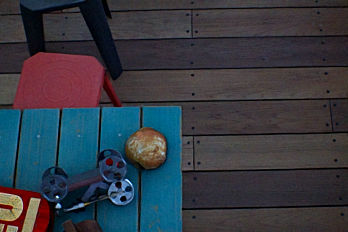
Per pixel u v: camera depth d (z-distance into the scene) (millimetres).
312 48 2706
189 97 2625
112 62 2599
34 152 1712
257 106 2594
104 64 2710
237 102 2605
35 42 2427
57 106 2107
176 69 2692
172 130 1725
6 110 1772
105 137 1723
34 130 1741
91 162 1693
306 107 2583
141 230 1605
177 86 2649
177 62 2700
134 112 1753
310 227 2362
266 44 2723
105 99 2636
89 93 2124
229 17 2792
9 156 1709
